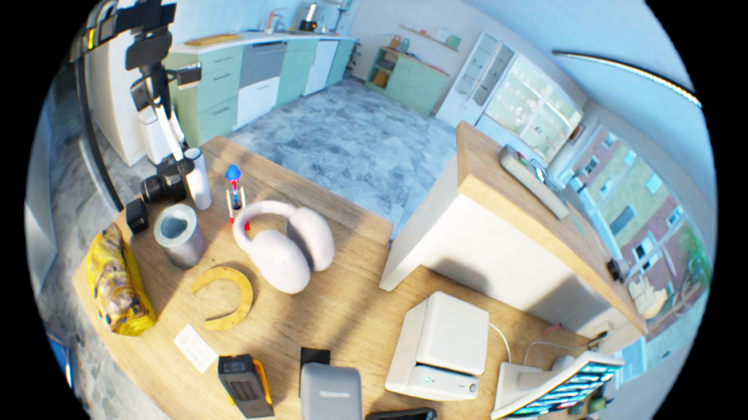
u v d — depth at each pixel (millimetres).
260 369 273
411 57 3289
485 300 574
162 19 109
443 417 322
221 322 314
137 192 996
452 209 304
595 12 430
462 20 2727
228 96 1378
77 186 609
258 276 413
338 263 503
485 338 344
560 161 3283
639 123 1121
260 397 218
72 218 491
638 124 1170
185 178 476
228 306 348
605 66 1012
